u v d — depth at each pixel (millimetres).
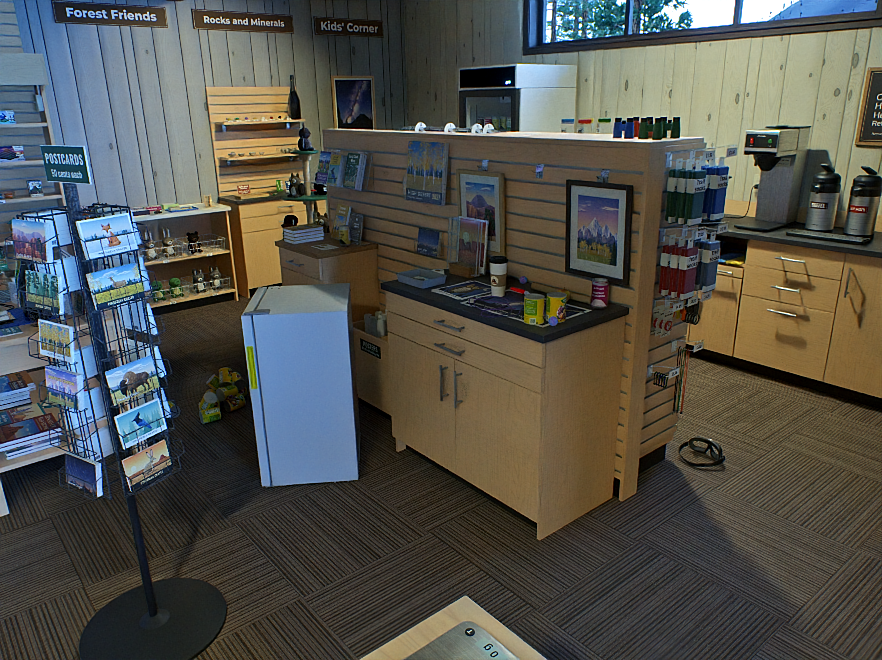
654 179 2593
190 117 5963
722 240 4664
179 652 2226
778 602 2411
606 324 2707
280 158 6554
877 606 2382
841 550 2676
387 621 2362
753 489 3098
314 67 6583
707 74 4734
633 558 2655
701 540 2753
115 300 1890
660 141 2560
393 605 2436
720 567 2594
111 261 2073
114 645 2254
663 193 2755
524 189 3065
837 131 4185
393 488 3167
